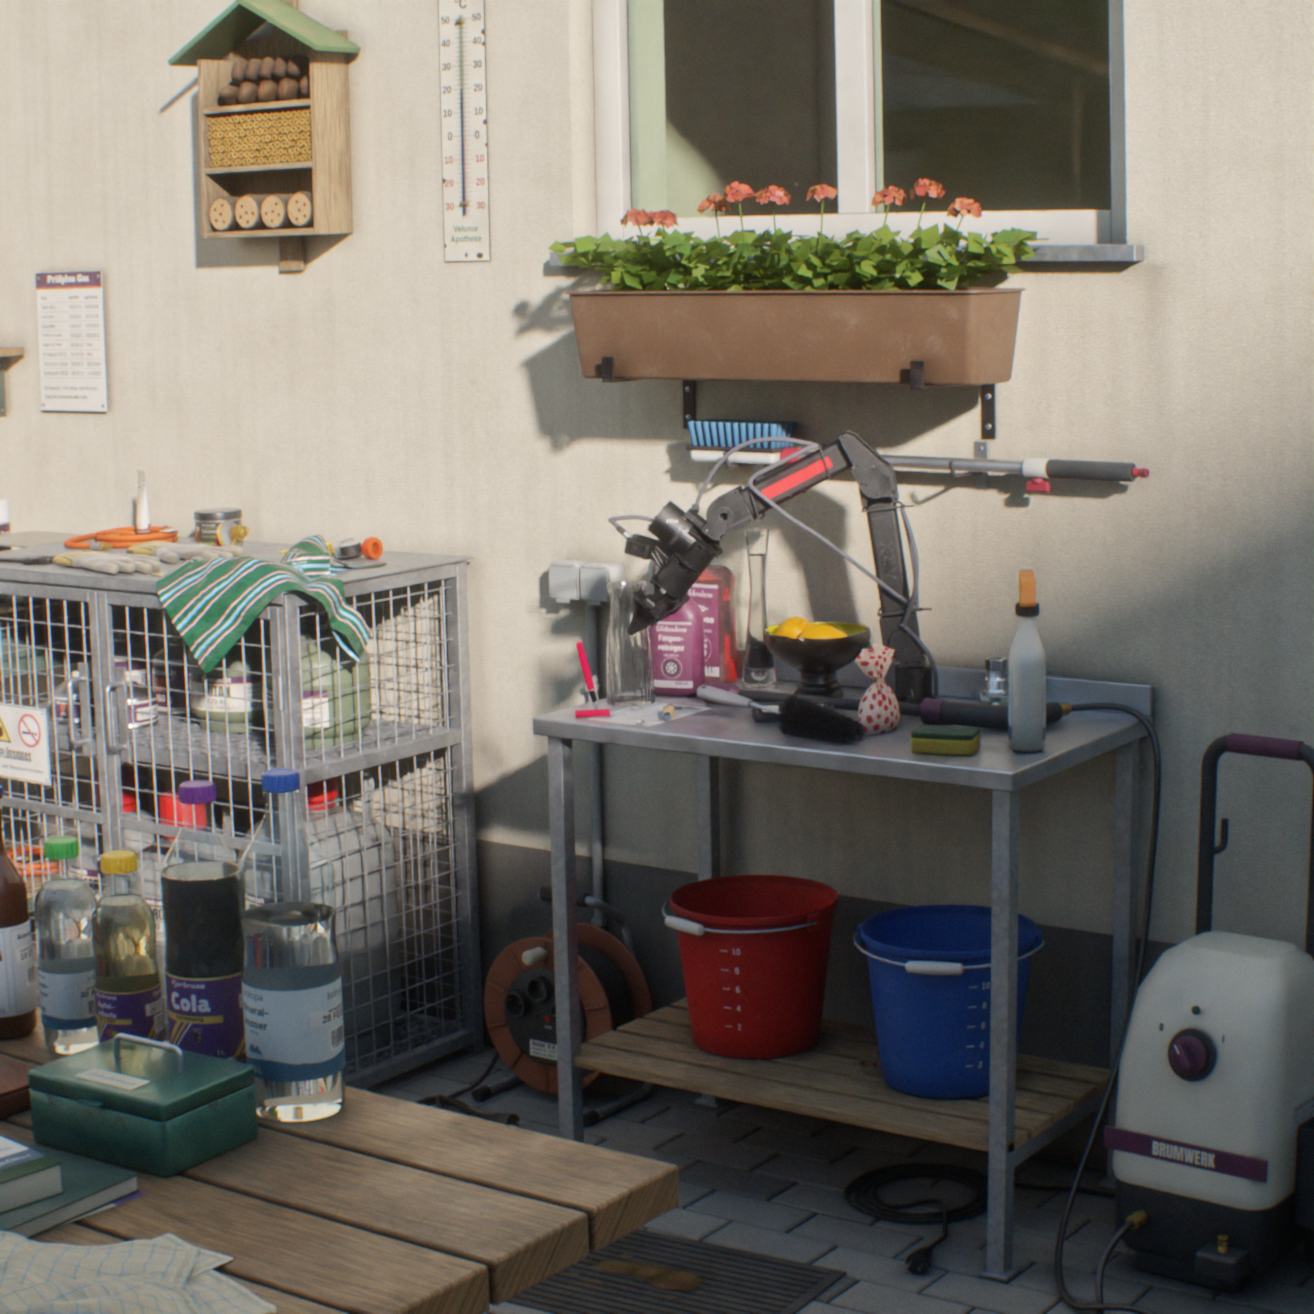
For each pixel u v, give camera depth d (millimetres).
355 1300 1862
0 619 5064
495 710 4805
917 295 3891
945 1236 3897
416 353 4796
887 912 4088
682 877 4603
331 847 4623
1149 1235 3706
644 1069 4106
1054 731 3883
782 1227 3975
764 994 4110
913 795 4292
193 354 5147
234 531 4900
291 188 4907
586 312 4268
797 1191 4129
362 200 4822
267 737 4412
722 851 4542
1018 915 4051
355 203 4834
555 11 4494
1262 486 3844
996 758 3693
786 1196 4108
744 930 4080
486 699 4815
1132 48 3862
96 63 5203
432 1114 2276
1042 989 4197
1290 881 3907
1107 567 4020
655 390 4485
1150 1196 3696
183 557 4779
